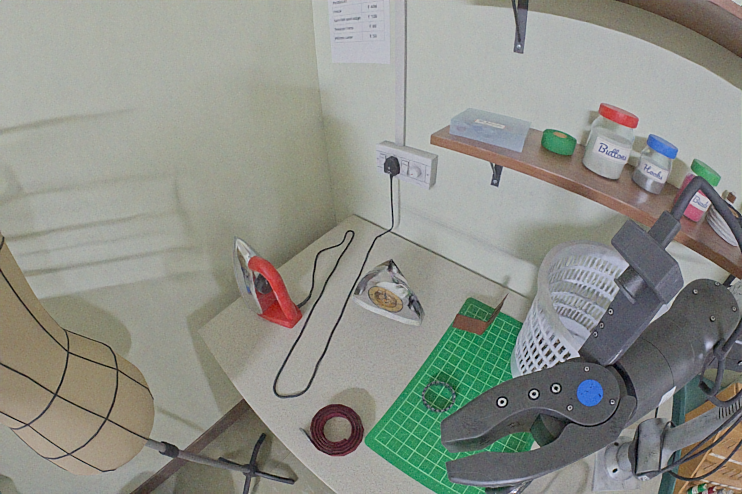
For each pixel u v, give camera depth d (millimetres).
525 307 658
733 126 182
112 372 276
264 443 945
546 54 379
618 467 279
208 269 710
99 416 210
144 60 367
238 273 566
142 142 442
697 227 225
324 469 385
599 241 486
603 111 284
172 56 414
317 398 500
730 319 86
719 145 219
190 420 789
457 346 586
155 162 486
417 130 658
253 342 598
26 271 259
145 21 324
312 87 763
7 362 88
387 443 426
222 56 508
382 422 460
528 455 108
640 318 103
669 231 83
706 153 246
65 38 200
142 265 531
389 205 872
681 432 185
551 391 131
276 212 853
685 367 99
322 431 435
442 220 763
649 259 81
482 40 439
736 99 157
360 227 937
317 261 815
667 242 84
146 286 553
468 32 445
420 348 591
